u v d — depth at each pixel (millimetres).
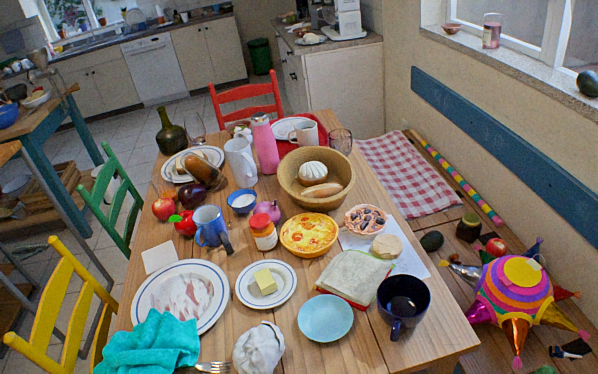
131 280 902
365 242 902
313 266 864
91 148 2558
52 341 1588
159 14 3913
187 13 3936
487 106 1199
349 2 1850
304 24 2440
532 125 988
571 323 748
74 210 2109
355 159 1221
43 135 1942
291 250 877
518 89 1011
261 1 4169
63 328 1652
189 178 1245
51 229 2395
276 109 1788
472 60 1214
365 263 815
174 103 4112
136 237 1046
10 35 3680
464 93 1328
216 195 1166
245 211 1033
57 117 2137
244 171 1133
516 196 1145
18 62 3624
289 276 831
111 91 3893
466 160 1437
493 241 1104
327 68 2045
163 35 3649
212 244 959
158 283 862
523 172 1050
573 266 915
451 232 1253
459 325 669
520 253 1115
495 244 1086
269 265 869
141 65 3792
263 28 4375
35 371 1448
